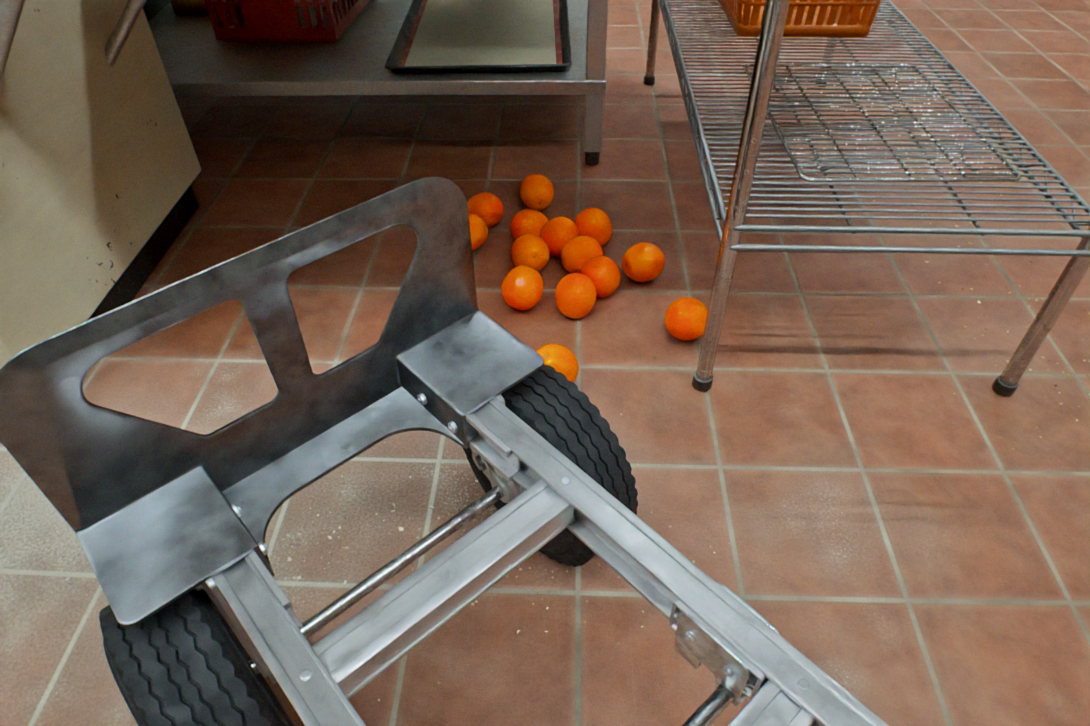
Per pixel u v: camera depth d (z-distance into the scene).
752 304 1.268
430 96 1.925
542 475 0.660
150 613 0.561
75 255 1.117
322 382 0.718
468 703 0.780
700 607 0.565
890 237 1.413
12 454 0.543
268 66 1.581
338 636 0.556
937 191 0.966
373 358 0.750
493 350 0.776
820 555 0.905
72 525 0.610
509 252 1.393
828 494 0.972
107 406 1.112
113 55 1.177
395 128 1.790
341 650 0.550
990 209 1.484
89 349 0.539
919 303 1.263
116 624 0.593
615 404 1.099
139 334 0.560
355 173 1.628
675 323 1.159
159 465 0.636
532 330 1.226
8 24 0.730
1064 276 0.951
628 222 1.464
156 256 1.377
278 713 0.599
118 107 1.215
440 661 0.815
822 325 1.224
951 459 1.011
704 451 1.030
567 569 0.897
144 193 1.299
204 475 0.659
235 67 1.582
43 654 0.824
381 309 1.274
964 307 1.254
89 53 1.135
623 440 1.047
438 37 1.672
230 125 1.822
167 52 1.660
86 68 1.129
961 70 2.015
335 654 0.548
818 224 1.449
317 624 0.711
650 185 1.569
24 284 1.010
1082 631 0.824
